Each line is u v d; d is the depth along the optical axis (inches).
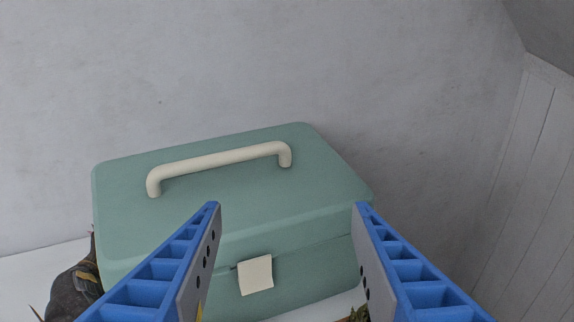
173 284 3.73
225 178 16.50
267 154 16.47
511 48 29.96
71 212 21.08
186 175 16.59
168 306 3.37
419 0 23.55
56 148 18.79
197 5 18.31
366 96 25.96
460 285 46.59
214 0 18.53
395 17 23.53
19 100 16.55
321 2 20.99
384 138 28.80
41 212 20.15
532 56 30.33
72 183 20.22
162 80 19.62
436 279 3.90
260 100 22.77
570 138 29.13
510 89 32.81
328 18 21.72
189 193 15.65
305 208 15.14
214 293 14.82
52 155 18.86
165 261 4.19
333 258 16.58
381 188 31.72
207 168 15.69
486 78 30.44
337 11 21.70
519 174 35.47
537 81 31.09
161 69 19.29
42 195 19.68
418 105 28.54
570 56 24.85
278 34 21.01
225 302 15.37
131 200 15.16
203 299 4.63
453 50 27.14
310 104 24.41
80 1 15.64
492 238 40.40
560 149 30.37
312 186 16.23
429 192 35.14
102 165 16.99
